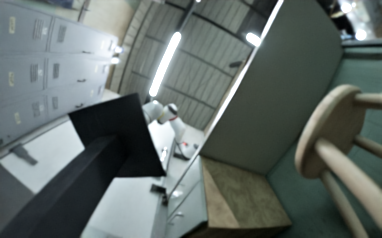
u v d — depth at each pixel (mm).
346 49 357
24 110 424
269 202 470
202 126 3627
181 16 2399
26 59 332
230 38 2656
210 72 3001
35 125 544
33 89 455
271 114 521
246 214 363
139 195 685
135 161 416
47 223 91
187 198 467
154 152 400
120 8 1249
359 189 77
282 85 464
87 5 755
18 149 354
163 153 1103
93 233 358
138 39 2354
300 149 220
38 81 475
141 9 1752
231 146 585
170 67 2914
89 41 786
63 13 583
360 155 245
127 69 2668
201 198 364
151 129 1452
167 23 2441
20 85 350
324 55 393
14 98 332
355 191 82
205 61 2812
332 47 370
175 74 2994
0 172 210
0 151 286
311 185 402
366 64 257
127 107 332
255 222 339
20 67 313
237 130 549
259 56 416
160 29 2495
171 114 979
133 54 2552
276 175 621
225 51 2799
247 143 582
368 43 215
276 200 503
